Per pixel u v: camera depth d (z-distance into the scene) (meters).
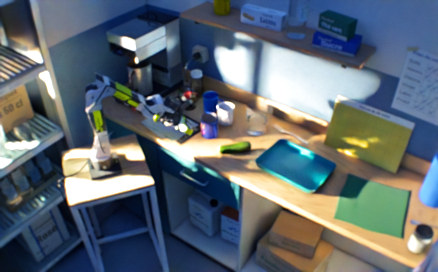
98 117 1.606
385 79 1.608
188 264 2.378
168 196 2.232
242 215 1.896
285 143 1.879
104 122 1.631
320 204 1.596
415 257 1.377
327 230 2.285
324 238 2.337
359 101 1.740
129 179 1.748
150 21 2.003
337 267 2.212
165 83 2.194
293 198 1.624
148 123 2.010
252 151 1.853
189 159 1.868
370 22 1.518
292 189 1.664
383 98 1.659
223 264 2.330
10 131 1.913
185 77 2.321
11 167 1.753
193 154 1.838
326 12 1.500
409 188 1.654
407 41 1.465
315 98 1.876
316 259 2.021
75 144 2.176
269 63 1.929
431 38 1.399
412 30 1.430
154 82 2.237
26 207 2.005
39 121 1.977
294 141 1.908
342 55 1.495
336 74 1.740
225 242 2.366
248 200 1.883
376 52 1.570
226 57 2.072
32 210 1.988
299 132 1.962
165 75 2.159
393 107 1.650
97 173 1.755
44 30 1.738
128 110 2.113
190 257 2.418
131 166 1.813
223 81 2.176
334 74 1.746
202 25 2.051
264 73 1.980
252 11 1.674
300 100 1.935
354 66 1.448
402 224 1.500
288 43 1.570
